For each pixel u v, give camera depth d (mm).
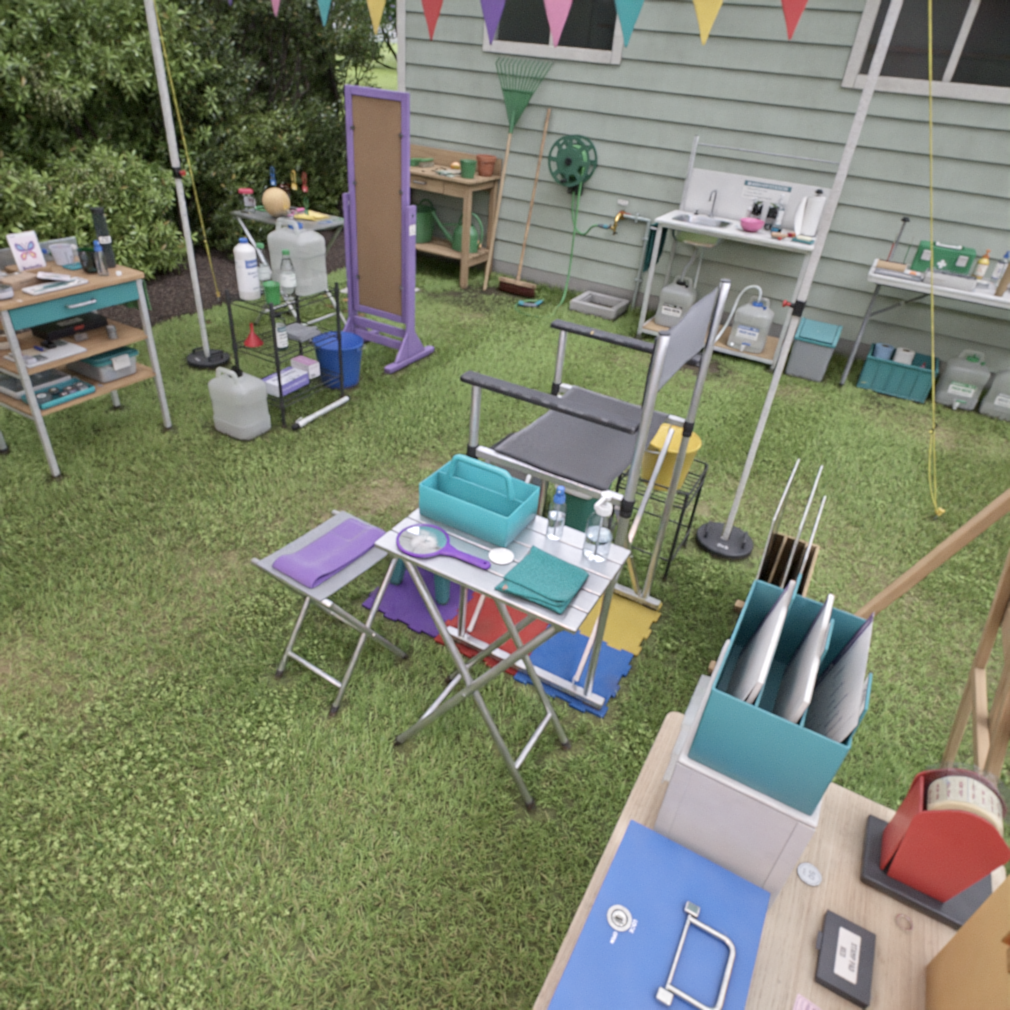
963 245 4195
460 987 1440
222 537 2645
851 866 962
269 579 2445
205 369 3879
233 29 5046
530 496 1607
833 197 2112
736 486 3276
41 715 1905
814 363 4413
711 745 821
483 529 1576
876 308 4576
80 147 4471
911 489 3372
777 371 2429
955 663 2387
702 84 4484
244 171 5556
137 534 2587
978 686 1480
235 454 3158
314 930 1520
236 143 5332
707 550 2790
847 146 2037
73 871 1583
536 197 5365
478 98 5246
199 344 4178
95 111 4787
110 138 5038
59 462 2965
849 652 888
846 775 1947
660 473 2482
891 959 864
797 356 4443
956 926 893
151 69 4662
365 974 1451
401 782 1838
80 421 3280
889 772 1988
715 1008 718
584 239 5336
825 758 748
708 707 797
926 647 2431
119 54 4477
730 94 4431
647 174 4901
